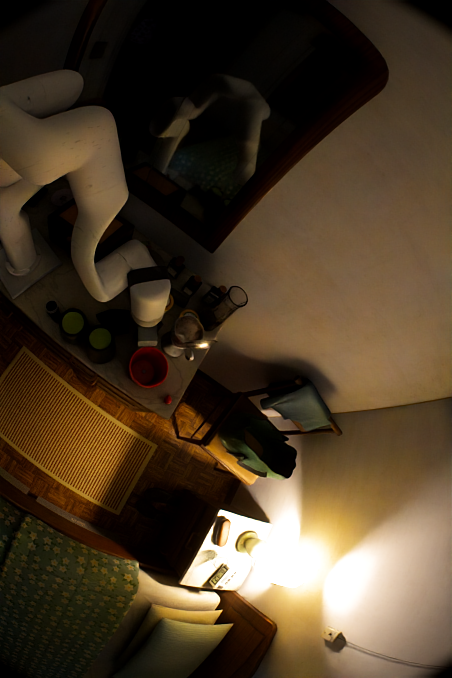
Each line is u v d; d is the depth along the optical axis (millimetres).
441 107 135
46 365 1185
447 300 464
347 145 328
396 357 734
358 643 248
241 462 1083
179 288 802
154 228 764
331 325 781
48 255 573
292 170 435
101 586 532
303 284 701
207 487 1494
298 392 980
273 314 875
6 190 273
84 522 1018
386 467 807
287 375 1186
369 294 607
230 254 733
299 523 959
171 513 1312
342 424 1192
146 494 1247
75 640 295
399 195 354
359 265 554
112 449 1261
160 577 800
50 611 340
